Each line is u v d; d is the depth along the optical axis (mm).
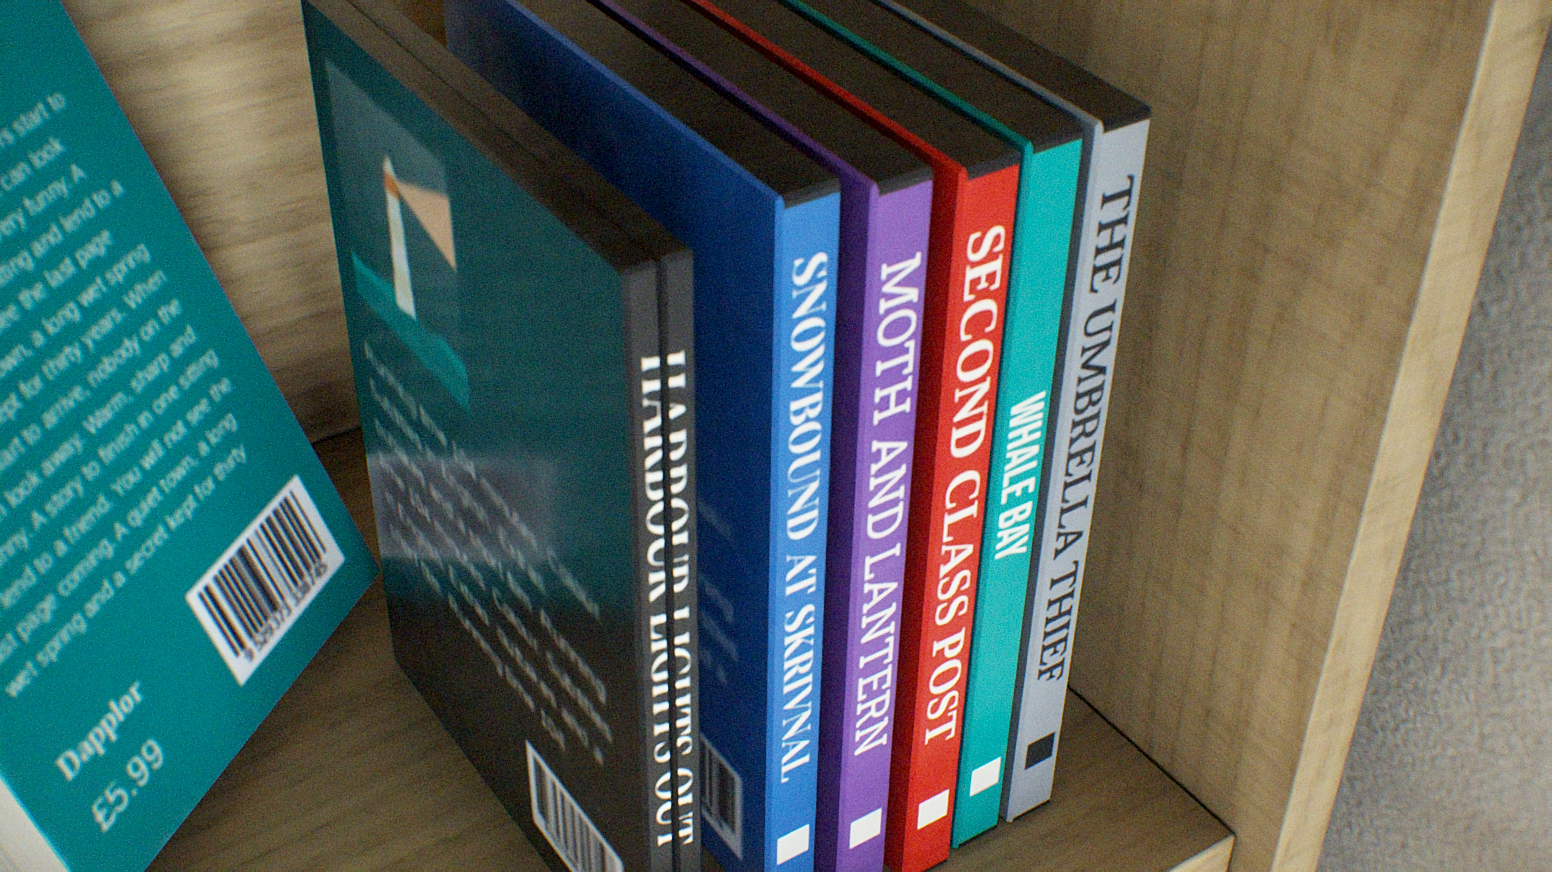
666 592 353
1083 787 476
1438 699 453
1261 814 454
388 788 471
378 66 369
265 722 489
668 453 333
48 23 440
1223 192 395
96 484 437
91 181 446
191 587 459
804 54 373
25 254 426
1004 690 433
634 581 346
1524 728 432
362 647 512
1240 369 409
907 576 399
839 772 419
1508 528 417
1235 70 381
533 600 396
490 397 378
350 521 513
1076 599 429
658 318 316
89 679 428
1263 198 386
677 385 326
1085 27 415
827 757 422
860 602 389
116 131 455
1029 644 430
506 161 335
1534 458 405
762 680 397
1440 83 340
